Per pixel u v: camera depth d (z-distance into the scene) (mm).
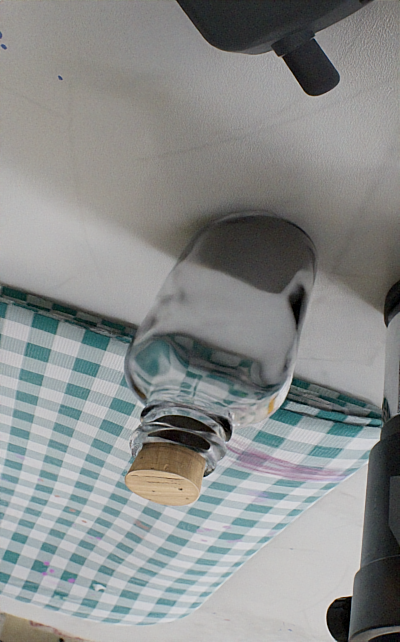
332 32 146
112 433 276
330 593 383
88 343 237
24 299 240
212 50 155
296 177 176
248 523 316
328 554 345
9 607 564
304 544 342
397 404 152
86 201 199
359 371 230
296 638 456
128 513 336
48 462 317
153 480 125
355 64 150
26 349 247
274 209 186
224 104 165
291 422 237
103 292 229
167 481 124
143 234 204
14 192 203
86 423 277
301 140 168
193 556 347
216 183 184
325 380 238
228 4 118
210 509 308
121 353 238
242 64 156
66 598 401
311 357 230
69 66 167
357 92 155
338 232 187
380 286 198
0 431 305
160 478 124
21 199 205
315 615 415
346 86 154
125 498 325
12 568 399
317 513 314
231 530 322
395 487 98
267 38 120
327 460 254
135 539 352
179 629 501
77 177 193
